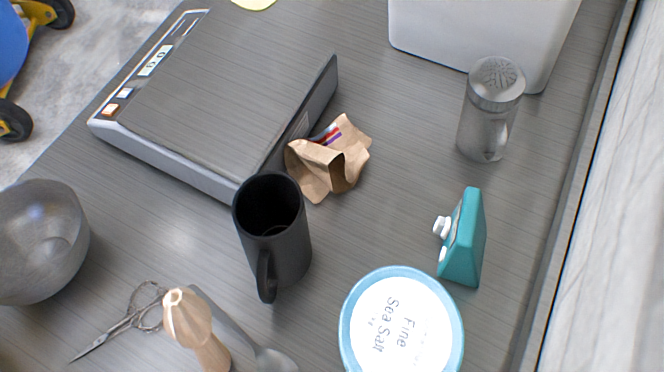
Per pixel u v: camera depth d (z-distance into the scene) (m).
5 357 0.581
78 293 0.614
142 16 2.315
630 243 0.318
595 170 0.553
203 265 0.622
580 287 0.417
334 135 0.698
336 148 0.695
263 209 0.603
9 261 0.630
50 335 0.590
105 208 0.674
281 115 0.643
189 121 0.647
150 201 0.675
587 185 0.571
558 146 0.678
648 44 0.520
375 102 0.739
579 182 0.576
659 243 0.266
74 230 0.647
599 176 0.514
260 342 0.568
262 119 0.642
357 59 0.786
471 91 0.606
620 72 0.639
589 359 0.318
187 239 0.642
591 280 0.386
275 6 0.863
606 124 0.594
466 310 0.572
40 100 2.082
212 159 0.614
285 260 0.553
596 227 0.438
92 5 2.375
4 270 0.623
